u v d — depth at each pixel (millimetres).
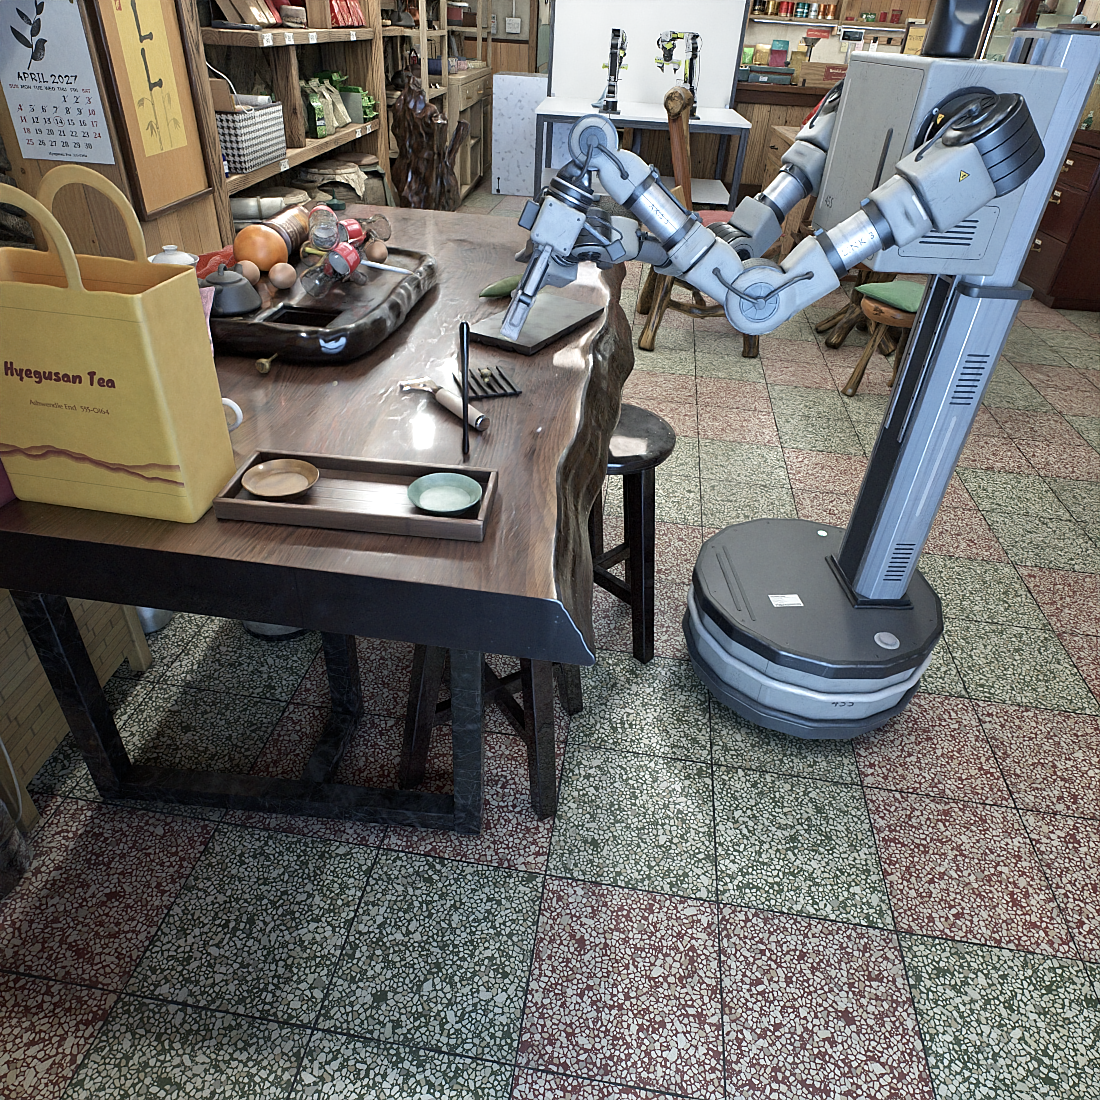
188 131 2207
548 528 869
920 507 1463
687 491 2466
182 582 818
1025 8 4898
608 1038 1129
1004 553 2265
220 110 2485
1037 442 2915
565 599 785
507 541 844
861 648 1487
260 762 1504
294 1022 1124
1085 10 4827
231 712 1605
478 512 876
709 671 1641
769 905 1314
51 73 1825
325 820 1405
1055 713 1730
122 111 1878
